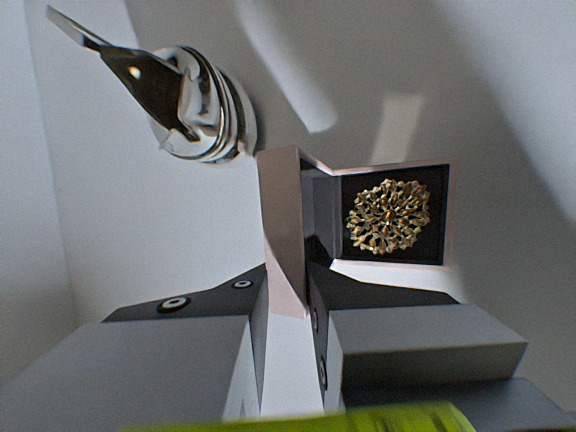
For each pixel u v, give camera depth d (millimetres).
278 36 160
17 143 315
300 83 159
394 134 140
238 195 203
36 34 295
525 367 135
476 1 113
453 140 128
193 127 111
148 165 249
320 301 55
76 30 111
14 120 308
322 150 162
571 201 113
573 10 101
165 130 138
